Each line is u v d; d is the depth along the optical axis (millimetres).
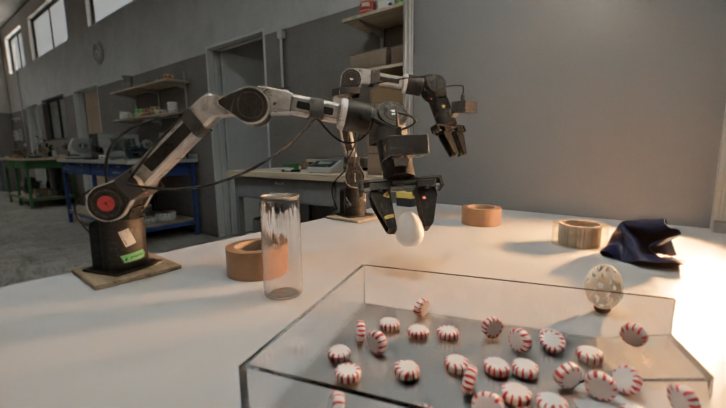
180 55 4201
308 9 2954
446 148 1057
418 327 410
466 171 1344
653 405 302
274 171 2349
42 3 6897
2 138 9340
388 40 2549
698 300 506
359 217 1110
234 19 3535
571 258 703
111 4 5343
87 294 553
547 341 375
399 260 704
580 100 1091
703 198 946
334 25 2816
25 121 8704
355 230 970
